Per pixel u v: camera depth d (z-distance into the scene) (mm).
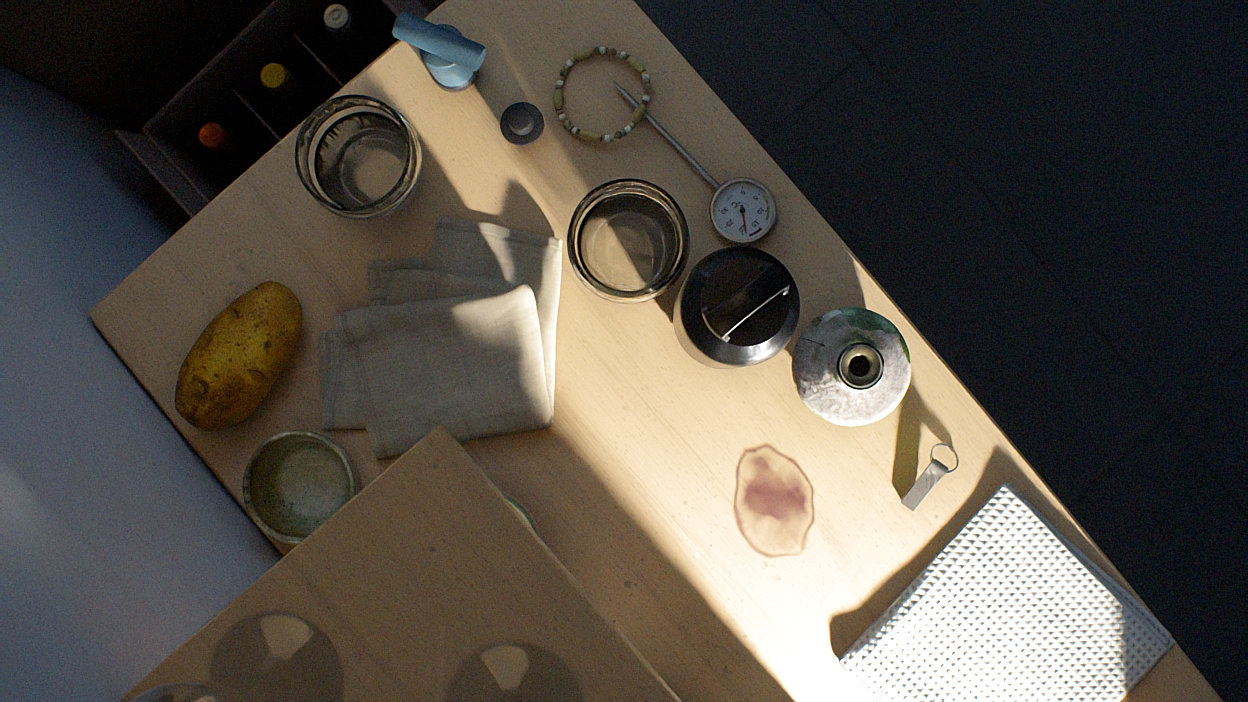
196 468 1206
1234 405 2120
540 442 1221
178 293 1225
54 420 989
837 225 2127
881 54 2133
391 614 760
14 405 941
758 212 1216
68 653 752
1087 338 2123
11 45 1608
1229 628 2112
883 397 1140
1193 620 2113
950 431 1221
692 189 1226
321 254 1225
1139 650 1209
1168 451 2119
